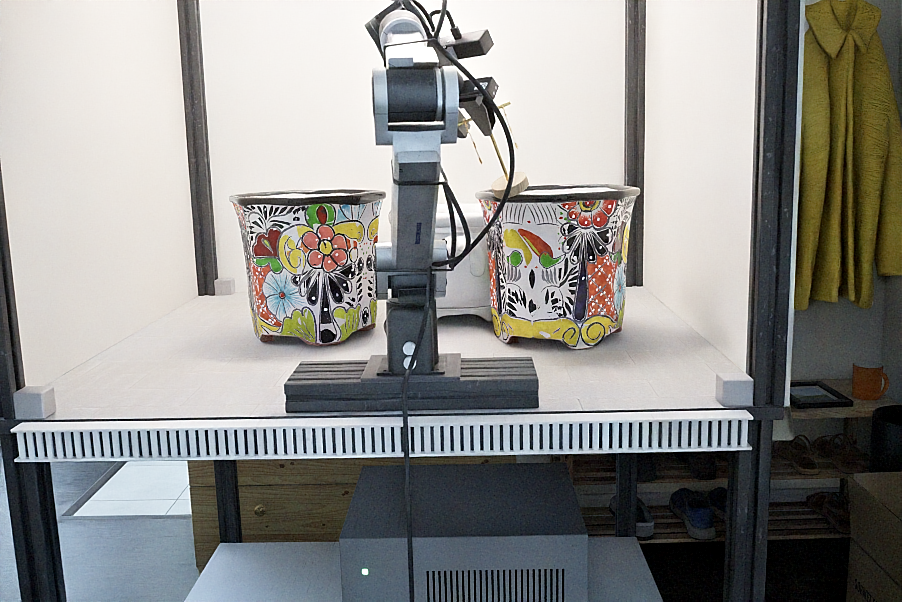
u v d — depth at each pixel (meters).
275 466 2.353
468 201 2.067
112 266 1.581
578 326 1.446
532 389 1.144
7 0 1.226
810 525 2.557
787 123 1.067
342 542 1.487
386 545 1.487
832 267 2.454
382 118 0.950
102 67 1.551
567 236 1.404
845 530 2.482
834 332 2.673
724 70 1.362
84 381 1.336
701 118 1.505
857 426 2.682
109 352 1.524
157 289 1.808
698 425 1.108
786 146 1.072
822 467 2.526
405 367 1.140
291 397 1.158
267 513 2.377
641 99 1.980
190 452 1.124
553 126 2.033
